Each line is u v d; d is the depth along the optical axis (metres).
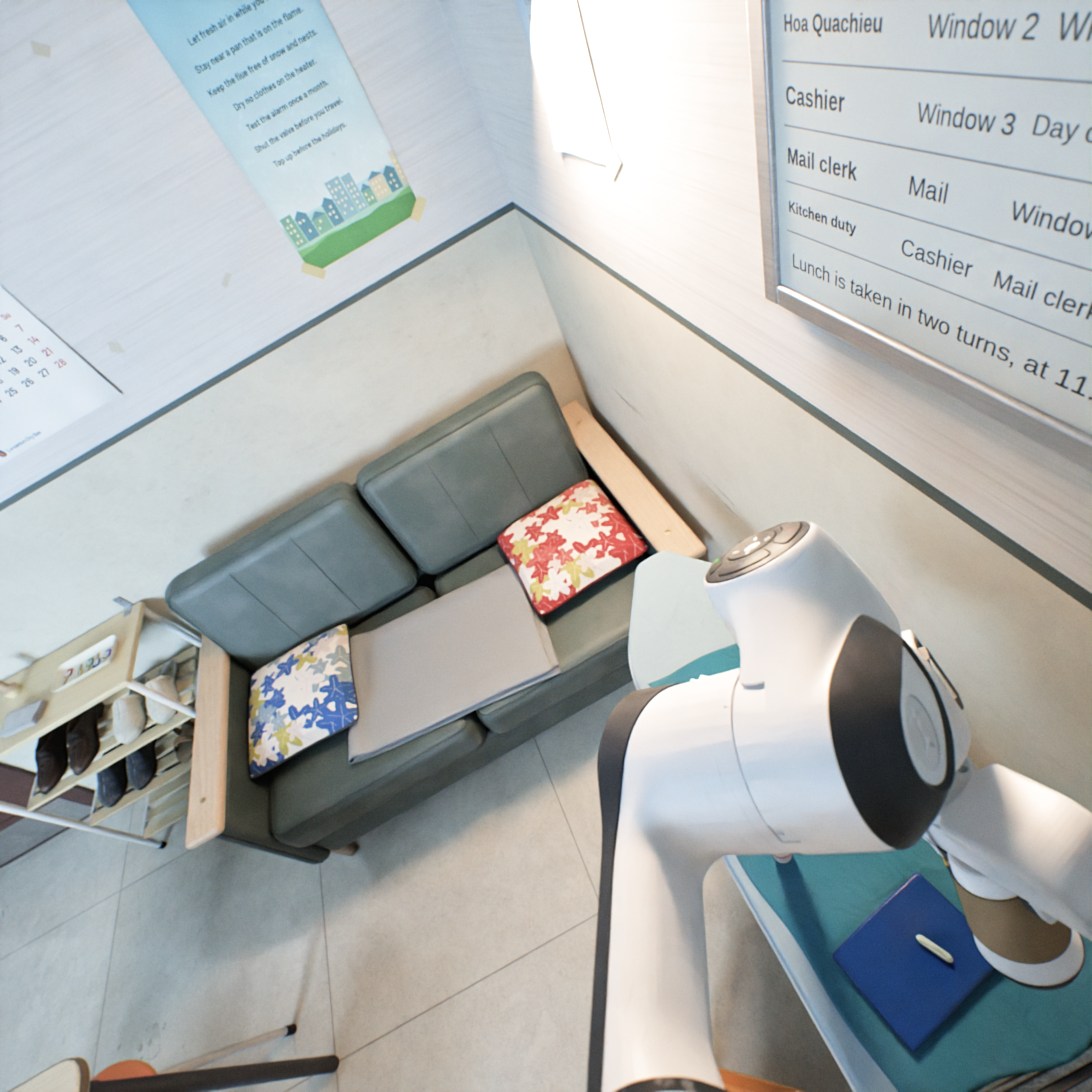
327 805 1.424
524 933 1.475
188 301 1.272
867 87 0.370
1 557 1.485
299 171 1.194
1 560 1.490
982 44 0.298
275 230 1.246
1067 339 0.338
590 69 0.698
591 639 1.428
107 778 1.859
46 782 1.686
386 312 1.440
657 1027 0.240
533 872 1.556
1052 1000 0.545
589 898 1.470
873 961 0.600
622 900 0.280
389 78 1.151
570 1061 1.288
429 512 1.594
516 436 1.548
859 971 0.599
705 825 0.288
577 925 1.443
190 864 1.967
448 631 1.585
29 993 1.890
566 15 0.686
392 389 1.577
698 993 0.266
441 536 1.649
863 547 0.706
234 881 1.867
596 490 1.626
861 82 0.372
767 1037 1.197
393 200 1.288
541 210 1.201
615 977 0.257
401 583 1.696
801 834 0.259
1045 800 0.317
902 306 0.438
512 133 1.111
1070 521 0.414
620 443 1.702
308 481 1.664
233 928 1.770
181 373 1.360
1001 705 0.613
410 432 1.682
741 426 0.849
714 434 0.966
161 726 1.698
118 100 1.035
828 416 0.626
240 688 1.658
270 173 1.178
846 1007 0.593
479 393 1.682
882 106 0.367
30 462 1.365
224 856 1.937
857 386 0.554
